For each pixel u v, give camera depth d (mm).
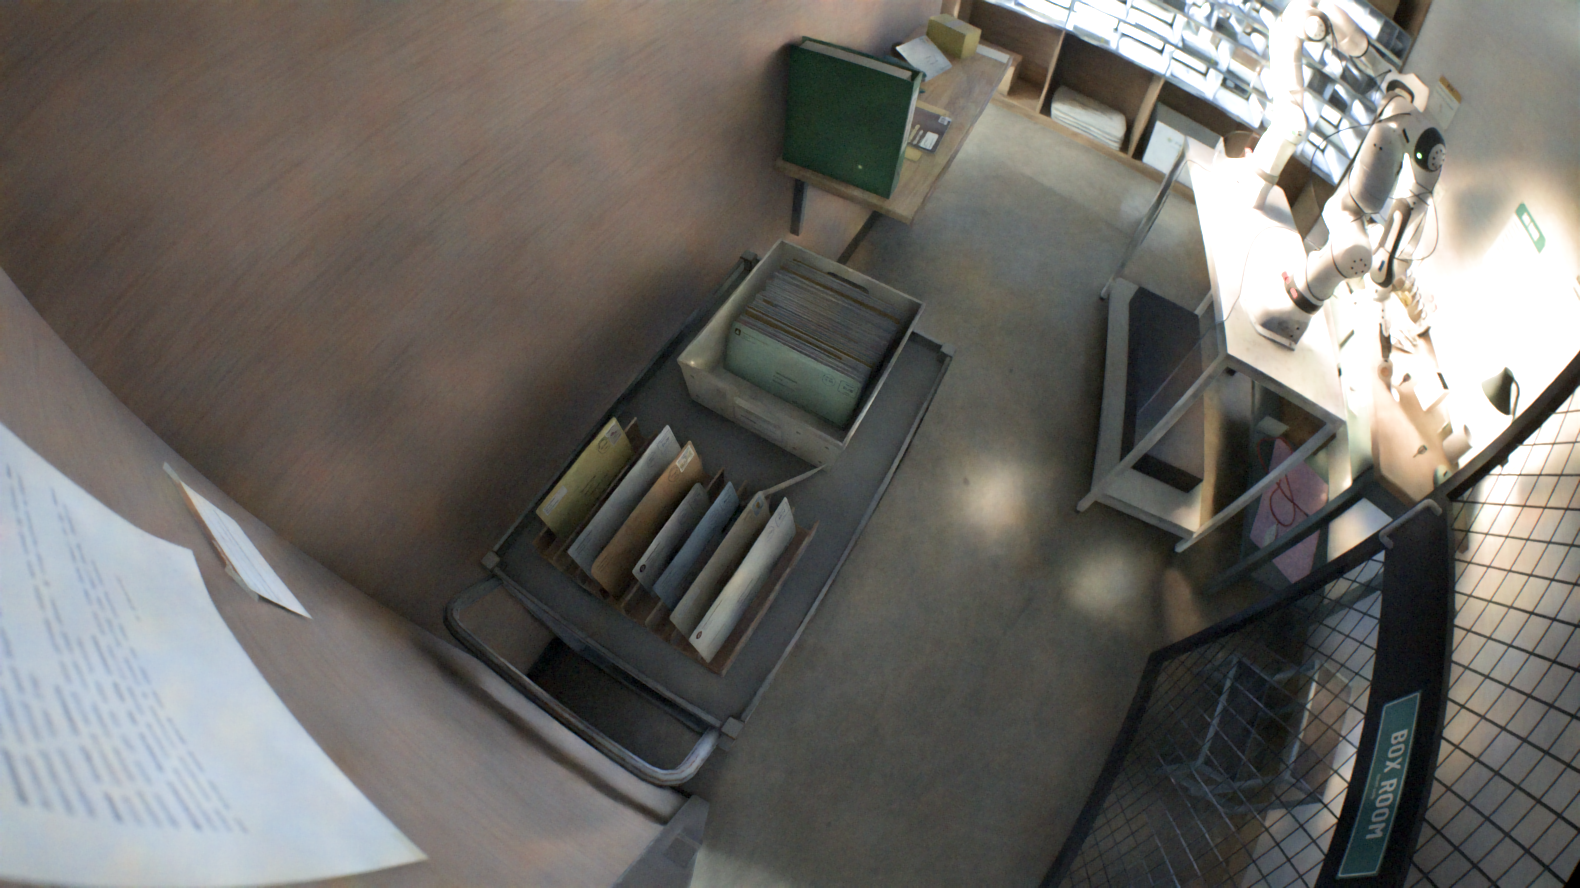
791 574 916
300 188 468
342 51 433
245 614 289
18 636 79
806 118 1249
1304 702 1126
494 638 1237
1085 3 2420
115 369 356
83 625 117
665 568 883
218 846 94
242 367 488
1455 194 1011
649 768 679
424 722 413
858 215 2292
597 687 1559
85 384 298
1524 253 608
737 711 800
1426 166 596
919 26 1873
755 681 824
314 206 492
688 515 895
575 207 855
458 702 599
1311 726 923
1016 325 2265
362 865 146
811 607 859
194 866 78
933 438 1991
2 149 193
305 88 421
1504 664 408
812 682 1565
